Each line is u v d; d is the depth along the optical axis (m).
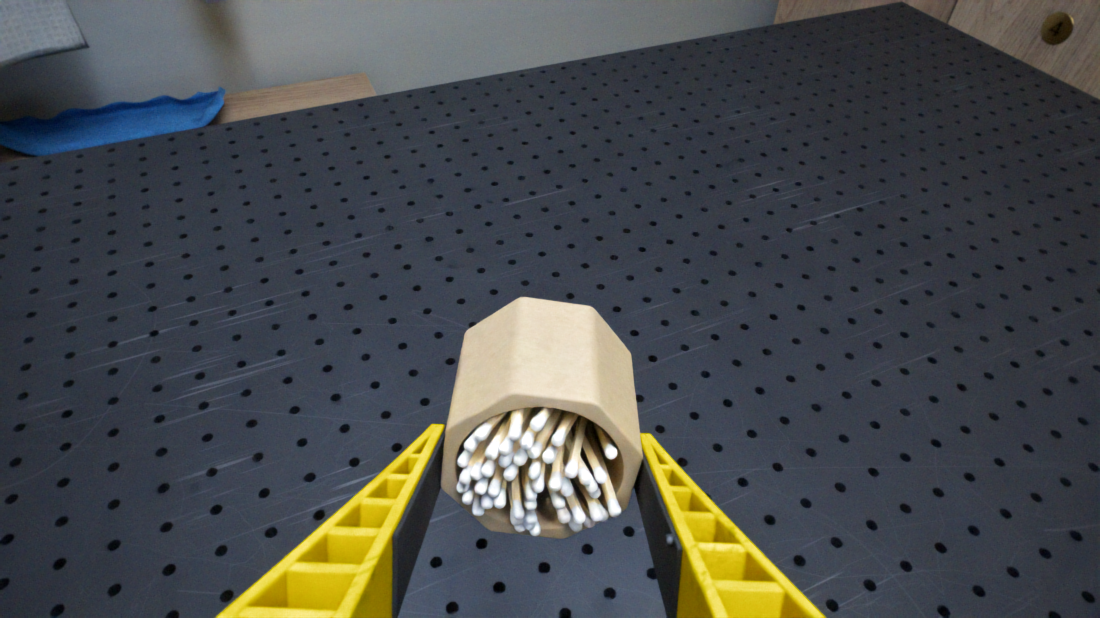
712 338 0.470
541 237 0.535
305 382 0.427
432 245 0.524
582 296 0.489
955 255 0.535
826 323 0.477
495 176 0.592
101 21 1.036
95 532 0.354
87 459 0.384
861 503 0.379
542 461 0.178
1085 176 0.620
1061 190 0.603
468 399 0.175
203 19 1.090
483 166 0.603
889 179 0.607
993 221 0.568
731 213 0.565
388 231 0.535
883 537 0.365
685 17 1.458
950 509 0.378
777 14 1.388
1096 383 0.446
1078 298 0.505
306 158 0.603
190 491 0.372
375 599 0.118
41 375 0.425
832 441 0.407
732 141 0.645
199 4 1.073
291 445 0.394
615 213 0.560
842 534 0.365
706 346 0.459
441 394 0.423
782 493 0.382
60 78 1.064
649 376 0.439
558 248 0.526
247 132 0.631
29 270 0.491
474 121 0.657
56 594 0.331
